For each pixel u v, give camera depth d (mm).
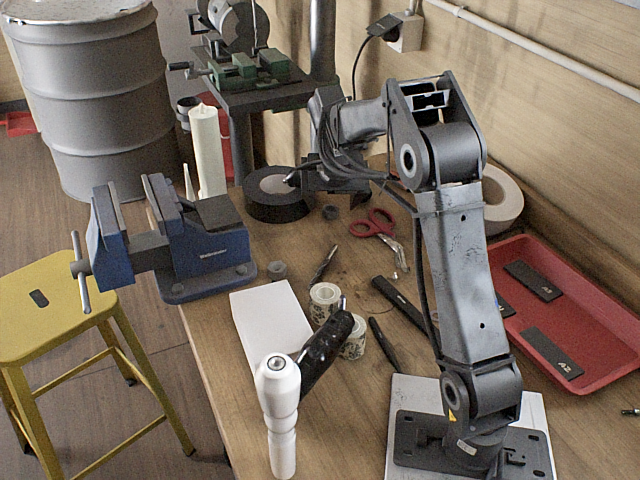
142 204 2622
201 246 877
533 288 908
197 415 1724
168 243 880
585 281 881
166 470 1582
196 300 897
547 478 636
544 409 721
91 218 854
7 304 1204
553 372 738
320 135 810
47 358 1896
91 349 1928
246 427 715
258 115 2723
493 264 956
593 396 755
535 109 1007
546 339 822
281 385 531
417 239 623
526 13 968
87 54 2172
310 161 909
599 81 840
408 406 722
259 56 1468
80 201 2639
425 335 840
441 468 645
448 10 1130
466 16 1082
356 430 713
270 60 1412
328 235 1032
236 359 802
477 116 1165
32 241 2398
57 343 1141
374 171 662
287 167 1135
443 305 599
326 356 683
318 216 1080
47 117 2384
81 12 2239
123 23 2190
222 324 856
